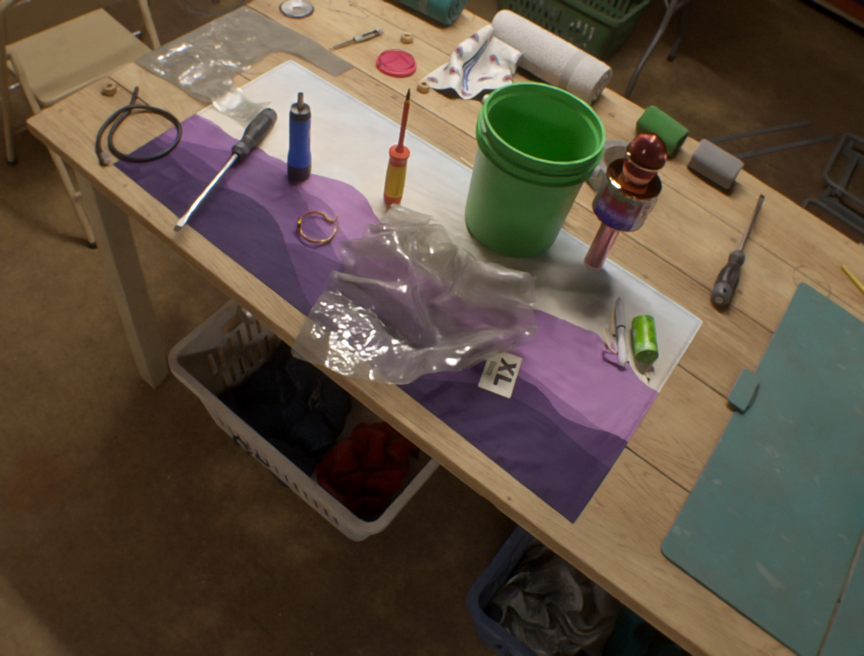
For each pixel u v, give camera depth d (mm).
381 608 1538
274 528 1606
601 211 963
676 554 830
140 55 1835
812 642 786
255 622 1480
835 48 3371
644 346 968
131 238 1357
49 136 1081
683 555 831
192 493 1622
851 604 819
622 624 1495
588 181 1192
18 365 1733
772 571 832
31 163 2131
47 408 1681
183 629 1447
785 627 793
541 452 888
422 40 1366
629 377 973
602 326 1017
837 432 967
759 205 1196
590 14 2611
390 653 1485
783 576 830
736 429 946
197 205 1009
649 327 985
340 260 1016
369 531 1351
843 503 901
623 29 2760
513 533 1389
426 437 879
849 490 914
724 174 1209
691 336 1032
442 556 1626
